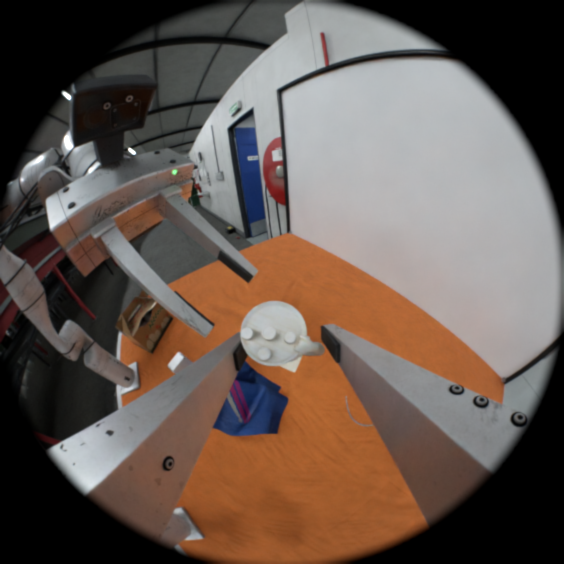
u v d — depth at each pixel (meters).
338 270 0.794
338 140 0.503
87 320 1.546
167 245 3.366
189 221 0.105
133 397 0.329
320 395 0.374
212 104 4.624
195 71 1.649
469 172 0.170
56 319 1.472
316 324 0.565
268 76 0.635
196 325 0.079
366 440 0.246
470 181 0.182
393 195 0.463
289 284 0.742
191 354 0.493
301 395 0.381
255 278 0.794
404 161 0.348
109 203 0.061
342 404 0.343
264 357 0.064
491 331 0.228
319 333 0.535
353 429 0.280
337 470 0.197
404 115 0.229
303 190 0.857
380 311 0.572
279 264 0.870
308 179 0.780
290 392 0.391
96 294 2.136
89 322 1.514
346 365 0.054
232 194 2.595
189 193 0.135
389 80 0.155
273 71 0.567
